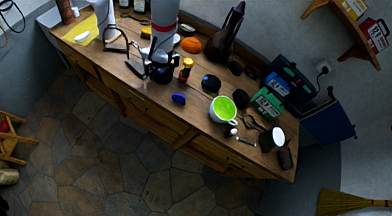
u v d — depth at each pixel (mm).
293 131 614
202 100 545
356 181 323
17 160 573
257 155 494
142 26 680
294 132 611
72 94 1216
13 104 673
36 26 612
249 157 482
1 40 325
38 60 842
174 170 1174
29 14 467
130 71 526
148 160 1159
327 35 353
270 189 1175
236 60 729
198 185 1157
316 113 614
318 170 731
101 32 515
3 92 510
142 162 1138
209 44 616
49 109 1057
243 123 545
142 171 1102
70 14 539
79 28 579
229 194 1169
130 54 566
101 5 386
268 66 673
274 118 609
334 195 419
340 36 300
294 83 596
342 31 275
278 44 580
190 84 566
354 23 156
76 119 1124
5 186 445
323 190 539
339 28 279
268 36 581
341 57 352
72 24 586
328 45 382
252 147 505
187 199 1075
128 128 1241
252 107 598
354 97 408
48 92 1124
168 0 220
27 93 845
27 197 553
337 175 511
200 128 489
